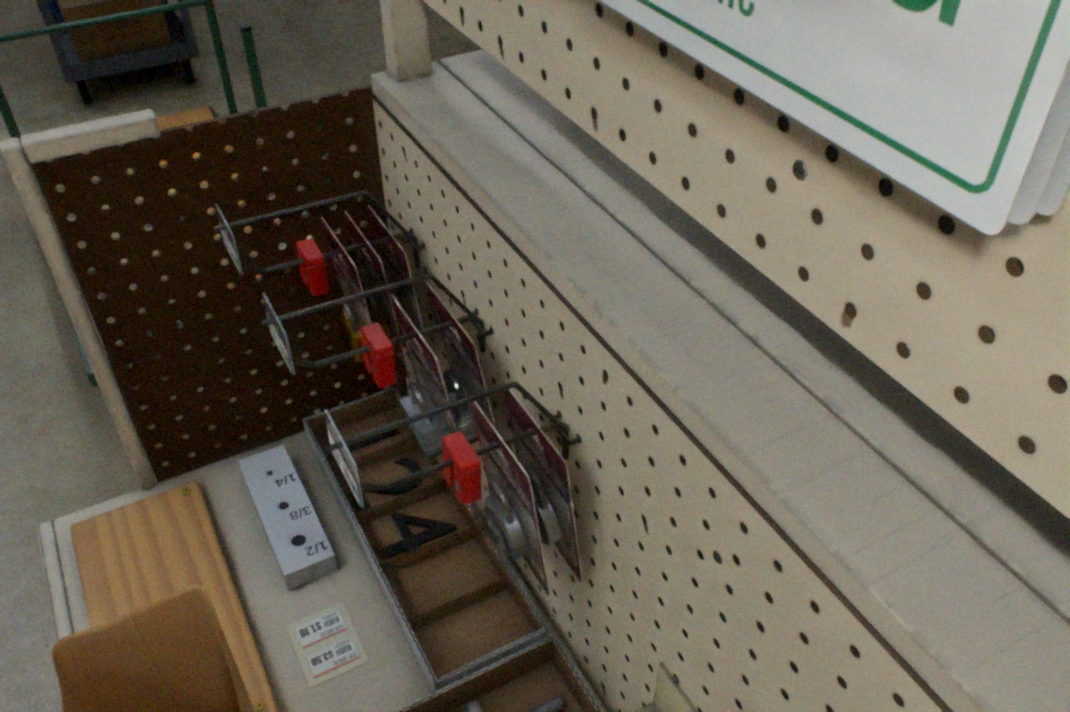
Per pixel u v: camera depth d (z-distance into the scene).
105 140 0.681
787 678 0.458
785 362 0.483
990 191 0.219
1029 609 0.370
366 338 0.652
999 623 0.365
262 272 0.724
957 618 0.367
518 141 0.668
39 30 2.569
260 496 0.853
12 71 3.710
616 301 0.524
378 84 0.746
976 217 0.225
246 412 0.904
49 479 2.064
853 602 0.391
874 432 0.444
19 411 2.229
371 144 0.799
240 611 0.770
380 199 0.836
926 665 0.361
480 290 0.681
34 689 1.680
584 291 0.532
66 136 0.667
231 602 0.776
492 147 0.662
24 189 0.674
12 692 1.676
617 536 0.596
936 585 0.379
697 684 0.557
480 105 0.713
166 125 2.717
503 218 0.601
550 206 0.601
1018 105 0.206
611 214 0.595
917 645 0.362
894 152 0.241
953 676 0.349
